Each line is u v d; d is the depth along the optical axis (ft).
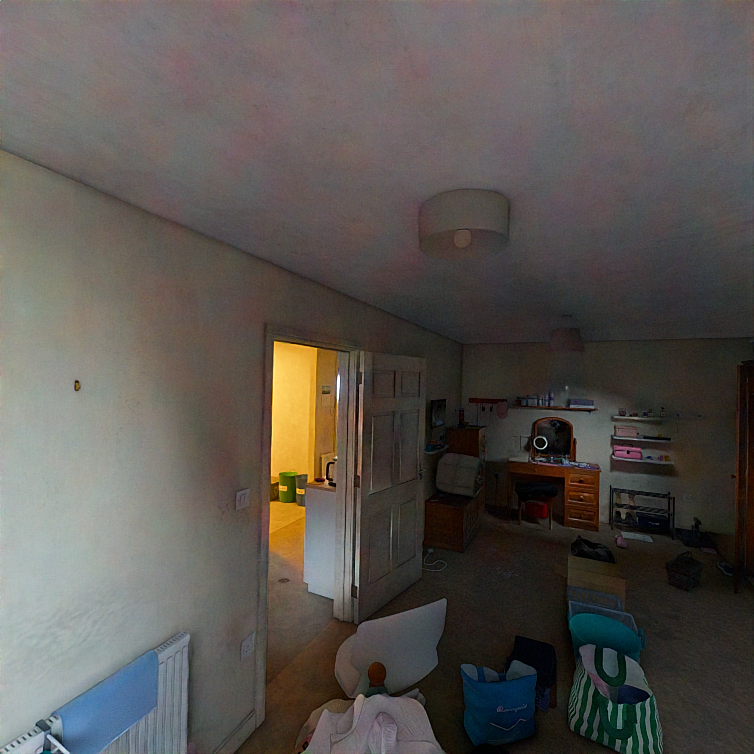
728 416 14.841
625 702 6.207
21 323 3.596
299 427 19.067
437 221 3.970
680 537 14.762
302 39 2.264
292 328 7.201
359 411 9.268
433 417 14.459
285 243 5.662
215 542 5.667
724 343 14.933
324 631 8.944
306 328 7.594
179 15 2.131
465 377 19.294
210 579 5.596
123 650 4.490
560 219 4.635
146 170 3.741
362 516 9.243
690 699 7.223
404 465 10.701
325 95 2.704
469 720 6.380
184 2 2.056
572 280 7.303
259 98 2.747
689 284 7.399
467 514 13.834
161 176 3.847
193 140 3.251
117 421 4.388
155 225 4.758
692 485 15.283
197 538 5.384
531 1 2.009
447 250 4.803
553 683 7.448
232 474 5.940
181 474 5.140
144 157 3.520
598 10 2.049
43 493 3.770
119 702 4.199
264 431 6.477
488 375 18.805
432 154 3.374
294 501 18.451
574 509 15.768
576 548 11.088
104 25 2.202
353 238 5.403
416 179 3.796
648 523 15.232
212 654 5.650
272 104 2.804
